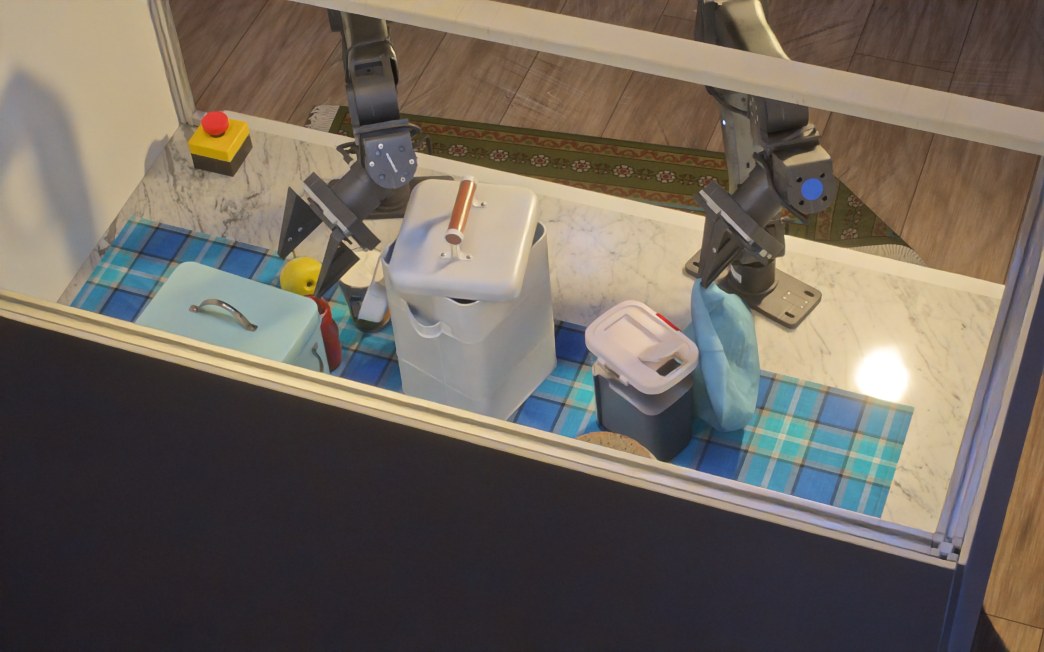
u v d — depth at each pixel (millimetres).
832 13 4149
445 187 2427
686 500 1331
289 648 1728
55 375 1514
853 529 1306
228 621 1732
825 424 2510
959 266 3649
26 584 1832
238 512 1573
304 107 4039
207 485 1557
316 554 1578
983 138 1538
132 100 2795
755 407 2534
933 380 2549
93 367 1483
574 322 2649
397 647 1650
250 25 4225
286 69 4121
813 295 2648
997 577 3190
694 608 1432
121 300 2719
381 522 1502
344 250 2329
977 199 3762
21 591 1849
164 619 1778
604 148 3898
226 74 4122
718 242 2324
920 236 3705
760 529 1325
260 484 1525
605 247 2738
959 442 2480
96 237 2790
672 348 2330
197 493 1574
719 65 1596
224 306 2320
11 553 1792
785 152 2271
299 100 4054
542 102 4009
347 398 1404
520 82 4054
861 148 3872
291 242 2392
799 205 2244
